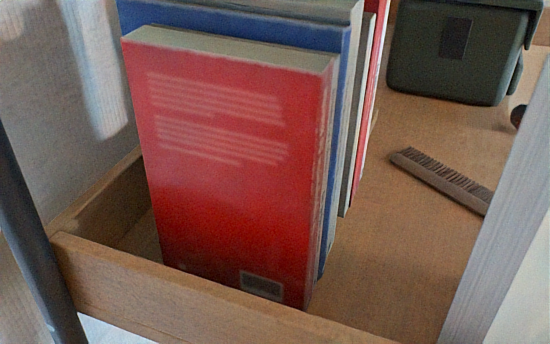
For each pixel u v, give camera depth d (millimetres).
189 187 298
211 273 342
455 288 361
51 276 312
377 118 569
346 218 424
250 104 244
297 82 226
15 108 327
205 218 309
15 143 334
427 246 397
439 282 366
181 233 328
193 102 257
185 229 324
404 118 570
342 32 245
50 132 363
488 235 241
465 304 271
